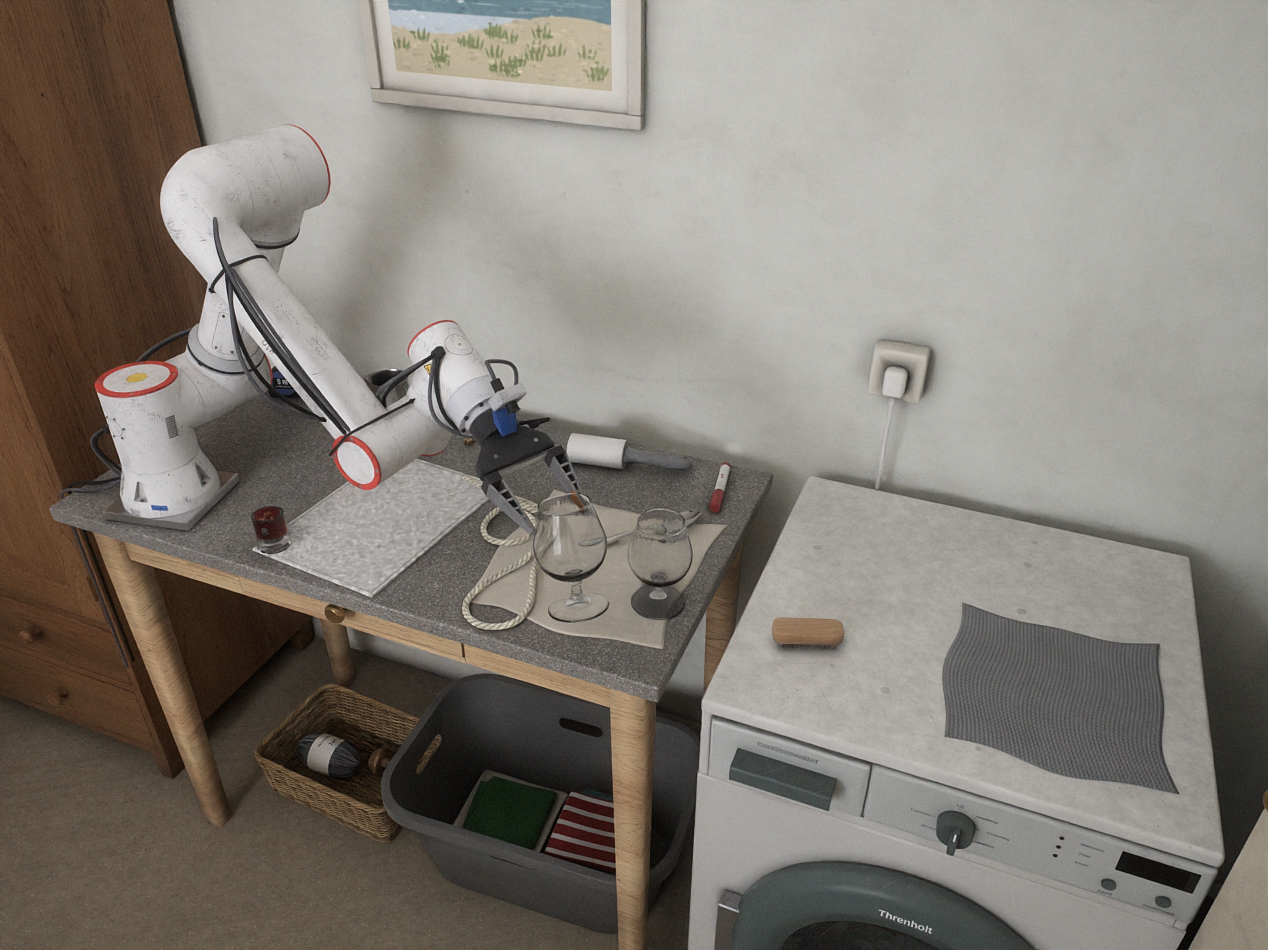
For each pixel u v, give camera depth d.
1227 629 1.586
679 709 2.184
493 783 2.069
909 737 1.184
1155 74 1.239
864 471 1.692
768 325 1.620
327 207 1.844
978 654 1.305
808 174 1.468
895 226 1.458
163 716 2.085
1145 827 1.078
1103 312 1.408
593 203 1.628
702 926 1.489
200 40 1.761
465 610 1.376
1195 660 1.300
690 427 1.784
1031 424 1.535
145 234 1.785
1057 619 1.367
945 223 1.429
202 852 2.014
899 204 1.440
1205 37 1.200
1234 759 1.705
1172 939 1.138
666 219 1.593
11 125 1.514
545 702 2.046
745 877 1.386
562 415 1.883
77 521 1.586
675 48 1.448
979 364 1.517
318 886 1.950
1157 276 1.357
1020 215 1.384
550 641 1.337
